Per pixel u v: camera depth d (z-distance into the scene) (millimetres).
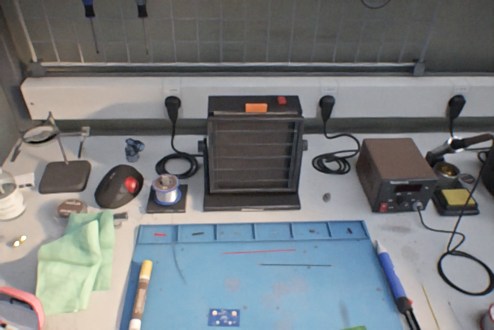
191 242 783
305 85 926
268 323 666
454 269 759
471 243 806
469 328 671
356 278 735
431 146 1042
